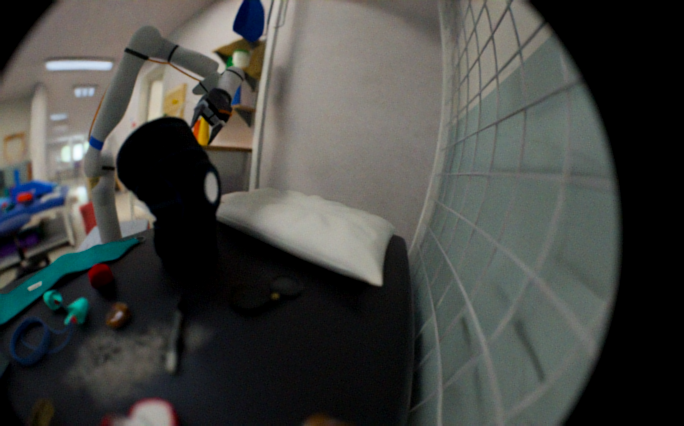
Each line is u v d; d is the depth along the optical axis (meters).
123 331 0.163
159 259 0.321
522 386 0.060
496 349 0.138
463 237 0.387
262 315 0.247
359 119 0.803
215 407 0.122
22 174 1.132
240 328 0.220
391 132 0.748
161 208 0.240
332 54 0.730
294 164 1.058
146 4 0.601
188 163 0.245
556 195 0.080
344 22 0.613
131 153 0.202
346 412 0.128
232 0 0.803
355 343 0.213
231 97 0.411
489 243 0.253
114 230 0.495
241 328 0.220
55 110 1.811
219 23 0.945
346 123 0.842
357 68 0.705
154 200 0.233
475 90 0.309
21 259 0.408
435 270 0.545
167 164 0.227
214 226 0.332
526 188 0.148
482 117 0.295
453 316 0.315
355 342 0.215
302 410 0.131
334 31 0.663
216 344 0.190
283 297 0.283
